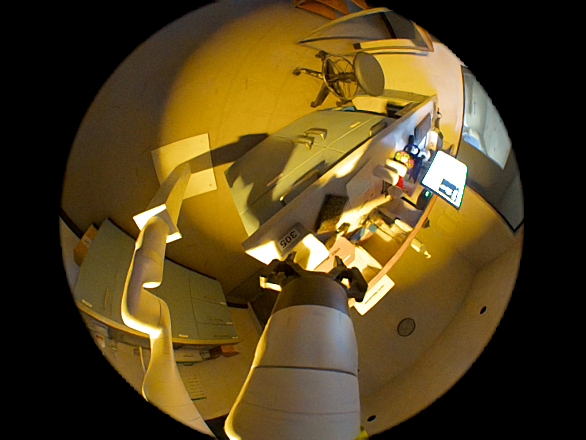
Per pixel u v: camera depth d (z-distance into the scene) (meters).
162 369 0.059
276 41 0.469
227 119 0.780
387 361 0.926
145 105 0.354
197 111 0.628
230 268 1.636
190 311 0.823
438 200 1.277
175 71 0.328
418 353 0.743
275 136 0.866
